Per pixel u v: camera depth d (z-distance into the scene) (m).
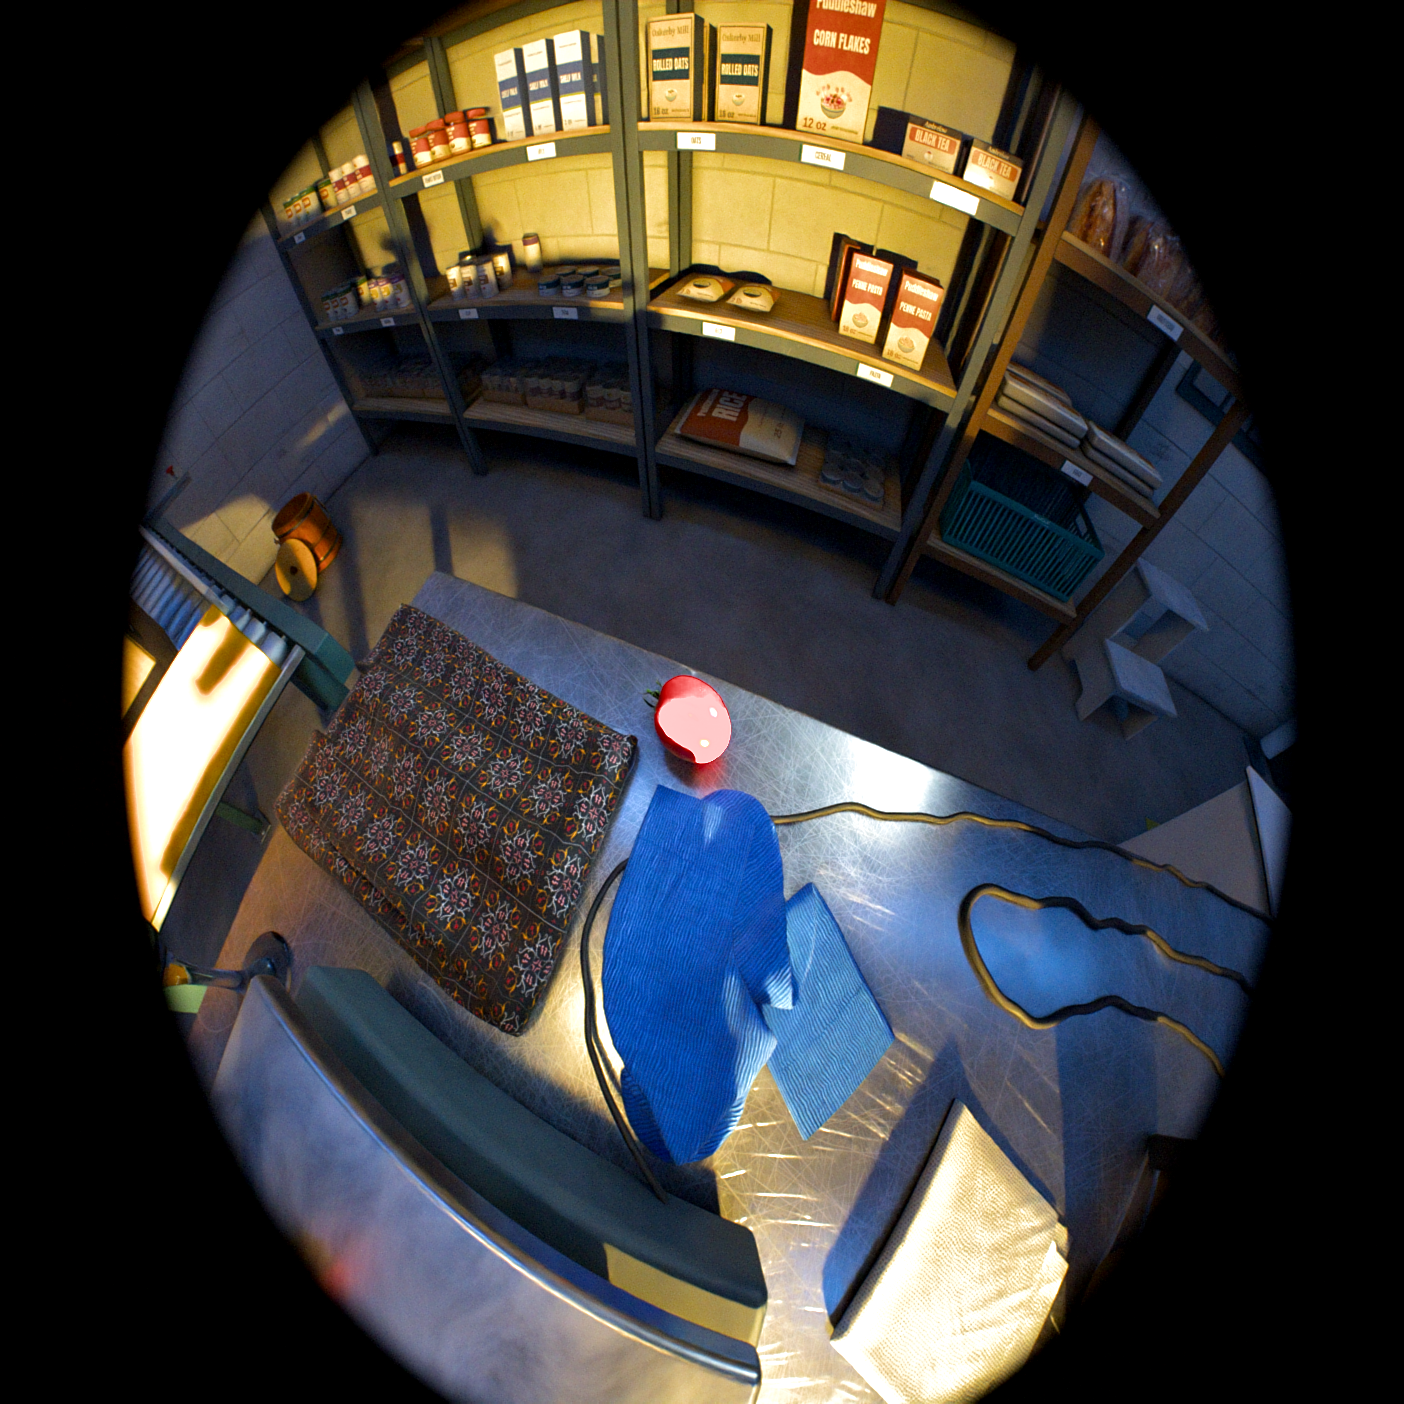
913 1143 0.193
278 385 1.291
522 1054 0.209
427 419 1.621
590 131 0.715
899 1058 0.217
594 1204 0.137
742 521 1.677
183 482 0.546
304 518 1.338
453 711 0.300
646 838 0.269
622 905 0.251
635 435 1.380
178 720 0.215
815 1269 0.163
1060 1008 0.223
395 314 1.224
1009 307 0.954
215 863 0.866
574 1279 0.098
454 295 1.161
